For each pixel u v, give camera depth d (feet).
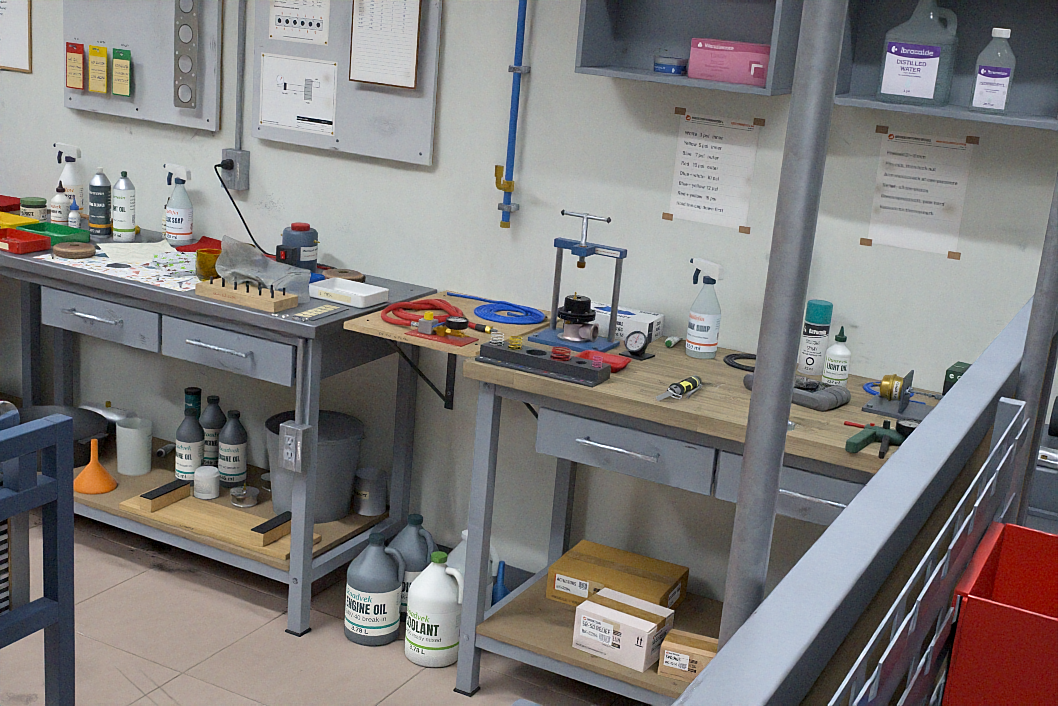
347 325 11.621
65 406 14.859
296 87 13.282
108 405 14.986
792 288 1.927
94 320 12.558
